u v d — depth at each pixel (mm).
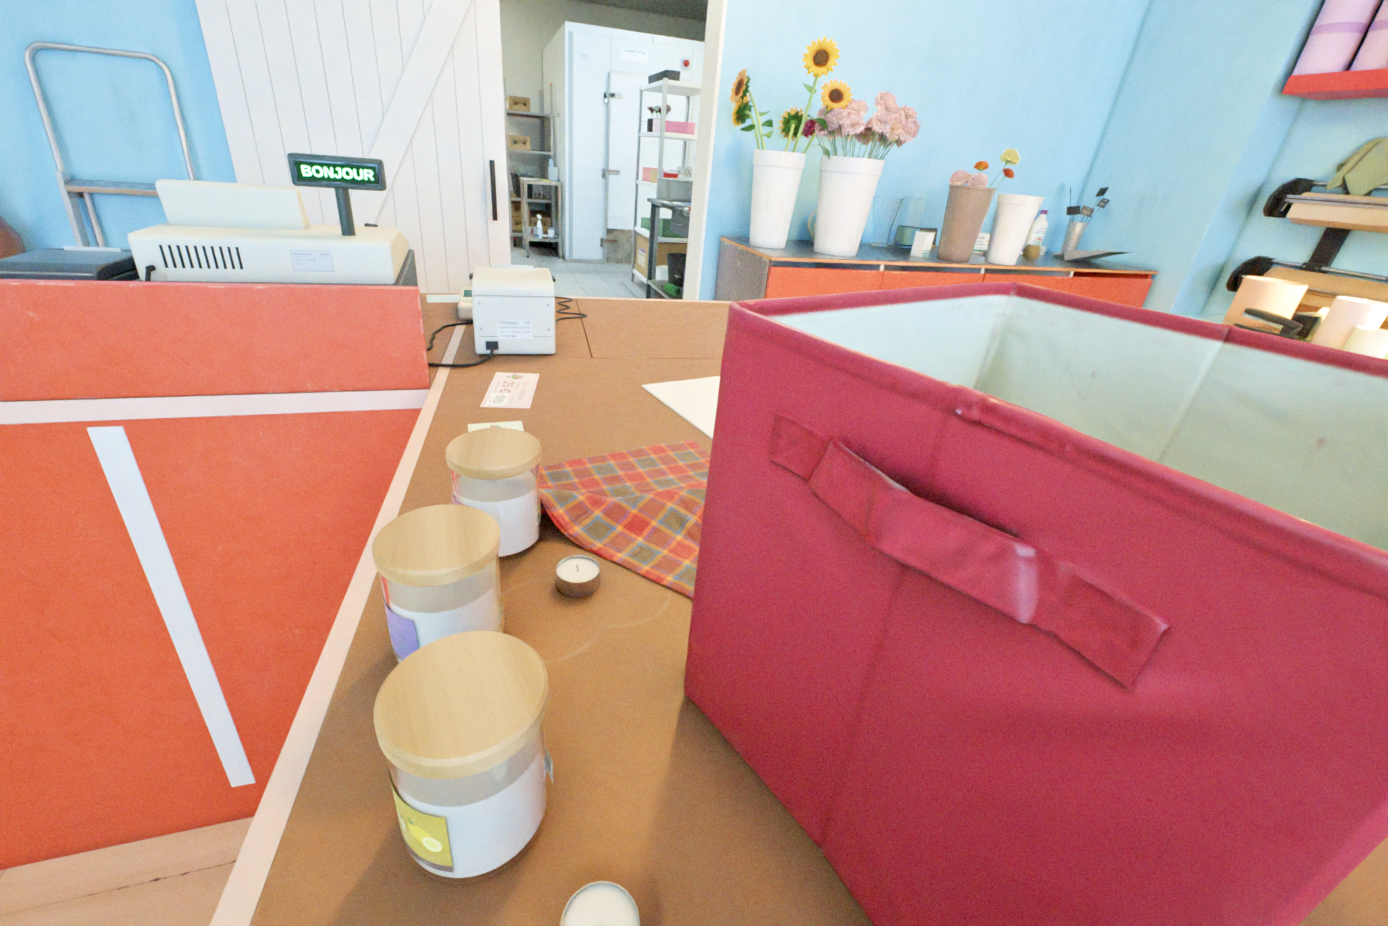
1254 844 156
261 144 2265
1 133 2091
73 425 780
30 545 830
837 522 265
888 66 2871
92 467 809
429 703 284
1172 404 370
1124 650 173
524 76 8028
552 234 7139
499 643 321
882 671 261
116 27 2055
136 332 755
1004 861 222
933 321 405
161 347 771
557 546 569
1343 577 131
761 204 2623
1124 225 3304
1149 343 376
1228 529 148
